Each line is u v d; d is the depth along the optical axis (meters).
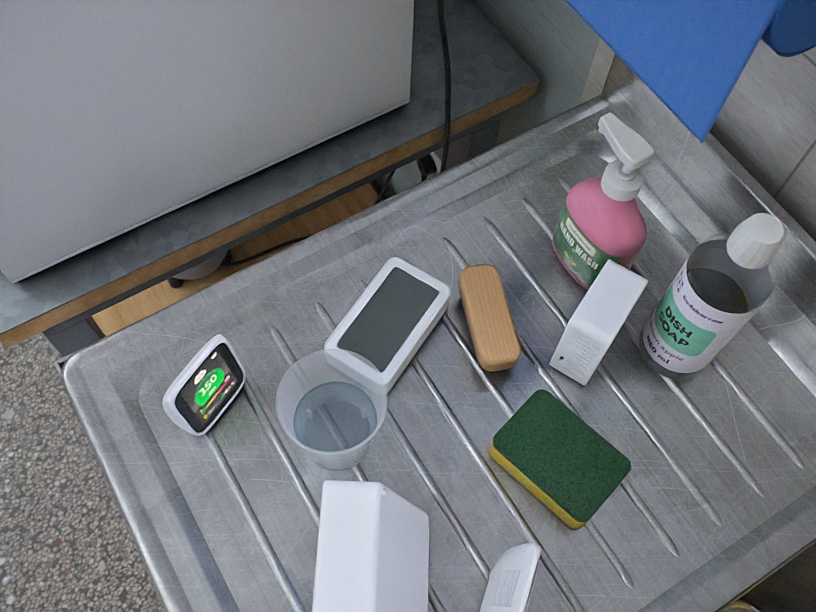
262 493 0.645
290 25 0.724
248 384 0.685
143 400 0.678
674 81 0.527
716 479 0.659
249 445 0.662
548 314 0.724
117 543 1.470
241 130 0.799
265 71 0.753
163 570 0.608
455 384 0.691
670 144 0.775
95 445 0.651
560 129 0.812
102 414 0.665
